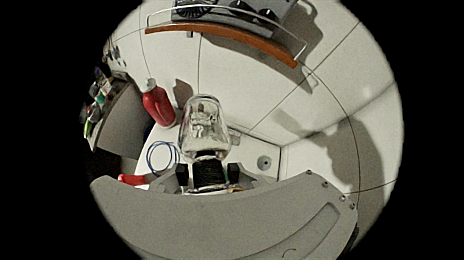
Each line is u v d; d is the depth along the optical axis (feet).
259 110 1.216
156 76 0.916
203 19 0.238
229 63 0.728
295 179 0.206
